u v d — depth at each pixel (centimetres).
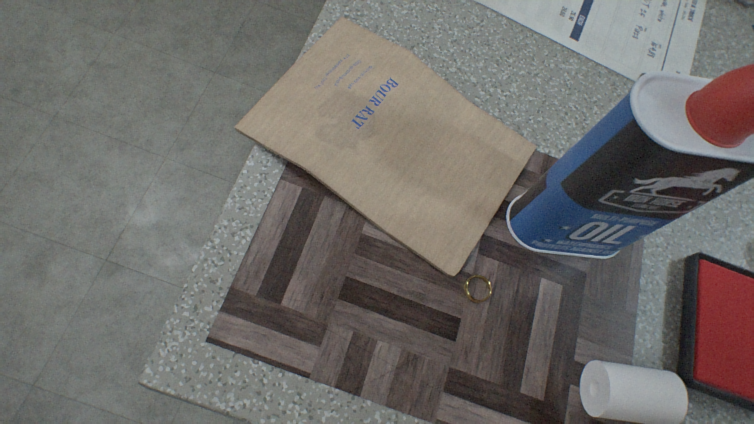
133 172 138.0
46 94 141.8
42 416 113.4
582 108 49.5
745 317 42.4
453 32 50.2
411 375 37.0
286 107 42.9
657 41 54.8
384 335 37.8
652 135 27.8
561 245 41.5
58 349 118.9
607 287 42.7
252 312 36.7
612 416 36.1
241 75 155.5
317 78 44.3
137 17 156.5
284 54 161.2
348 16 48.5
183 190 138.7
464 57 49.2
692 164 29.3
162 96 148.0
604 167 31.7
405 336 38.0
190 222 135.7
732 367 40.5
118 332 122.6
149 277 128.6
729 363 40.6
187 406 119.4
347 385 36.0
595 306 41.8
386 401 36.1
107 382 118.2
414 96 44.9
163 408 118.3
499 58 50.0
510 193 44.4
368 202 40.8
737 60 56.2
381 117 43.3
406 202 41.7
